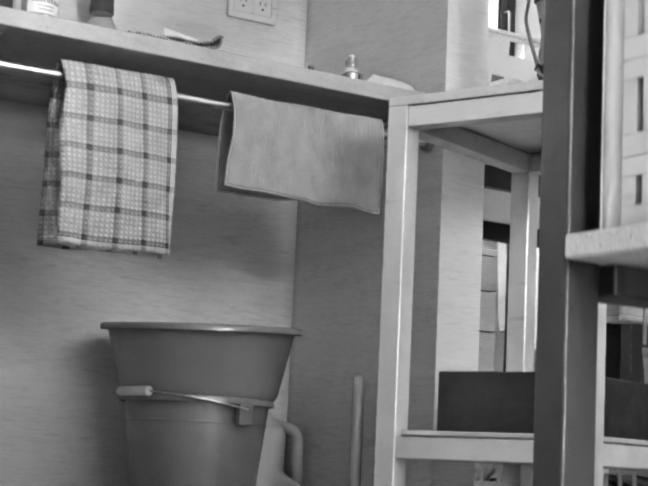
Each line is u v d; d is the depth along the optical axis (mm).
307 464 3229
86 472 3061
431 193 2972
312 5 3430
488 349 5202
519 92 2528
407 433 2580
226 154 2784
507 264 5464
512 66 3242
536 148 2953
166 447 2798
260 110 2771
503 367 5418
